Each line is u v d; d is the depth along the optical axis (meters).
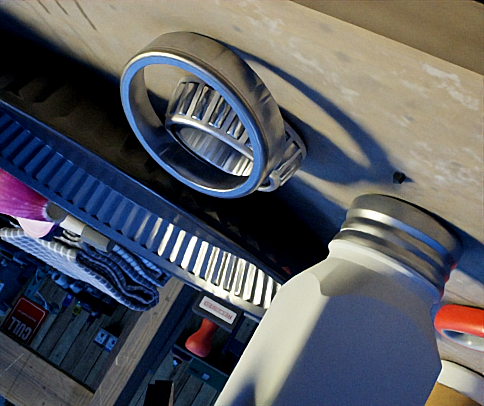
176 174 0.204
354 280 0.194
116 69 0.240
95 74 0.258
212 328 0.836
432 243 0.202
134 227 0.506
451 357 0.406
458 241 0.207
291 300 0.208
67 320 5.927
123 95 0.193
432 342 0.194
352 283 0.193
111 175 0.438
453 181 0.175
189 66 0.169
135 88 0.195
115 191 0.501
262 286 0.456
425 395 0.191
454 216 0.197
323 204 0.257
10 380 1.088
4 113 0.449
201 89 0.195
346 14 0.137
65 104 0.245
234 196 0.194
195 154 0.227
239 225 0.258
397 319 0.191
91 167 0.452
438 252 0.203
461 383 0.401
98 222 0.507
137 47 0.209
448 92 0.137
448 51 0.130
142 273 0.819
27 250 0.824
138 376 1.026
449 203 0.190
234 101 0.168
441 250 0.203
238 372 0.214
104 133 0.243
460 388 0.400
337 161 0.208
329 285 0.192
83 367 5.748
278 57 0.165
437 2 0.135
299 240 0.289
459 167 0.166
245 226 0.262
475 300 0.265
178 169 0.204
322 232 0.296
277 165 0.190
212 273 0.486
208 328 0.835
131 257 0.794
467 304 0.277
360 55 0.143
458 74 0.130
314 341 0.184
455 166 0.167
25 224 0.560
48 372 1.083
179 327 1.106
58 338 5.879
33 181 0.487
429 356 0.192
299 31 0.148
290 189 0.262
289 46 0.156
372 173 0.201
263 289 0.455
